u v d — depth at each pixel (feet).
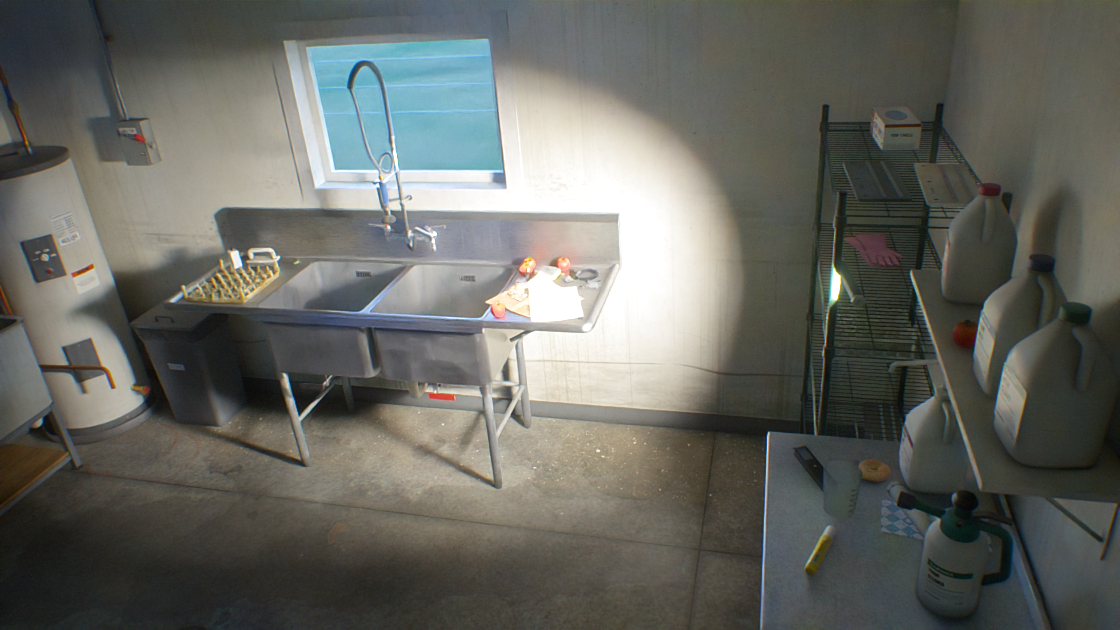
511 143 11.511
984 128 7.940
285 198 12.925
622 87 10.767
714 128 10.711
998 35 7.559
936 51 9.621
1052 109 5.993
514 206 11.973
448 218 12.172
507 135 11.470
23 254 12.433
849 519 6.714
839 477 7.208
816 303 11.481
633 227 11.651
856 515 6.751
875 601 5.915
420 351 11.100
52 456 12.934
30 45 12.809
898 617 5.767
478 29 10.876
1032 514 6.023
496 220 11.971
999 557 6.202
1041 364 4.379
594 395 13.175
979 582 5.596
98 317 13.450
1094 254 5.098
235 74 12.126
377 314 10.870
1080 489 4.392
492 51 10.964
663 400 12.884
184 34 12.032
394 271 12.684
